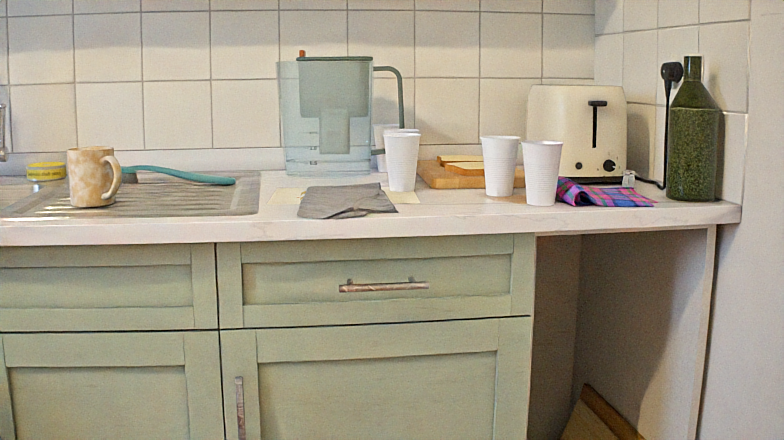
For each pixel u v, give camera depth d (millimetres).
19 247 1076
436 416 1197
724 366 1218
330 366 1164
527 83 1721
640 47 1502
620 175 1405
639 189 1349
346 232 1097
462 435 1207
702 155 1185
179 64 1625
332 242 1130
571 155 1396
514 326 1183
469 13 1684
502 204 1206
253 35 1636
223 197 1318
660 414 1377
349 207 1101
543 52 1716
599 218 1141
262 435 1167
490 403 1205
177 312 1117
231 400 1145
